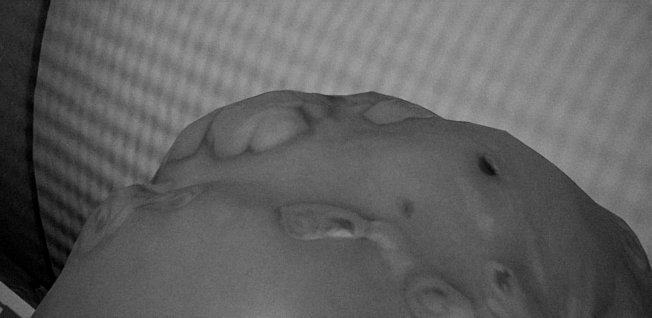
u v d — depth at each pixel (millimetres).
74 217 400
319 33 333
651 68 276
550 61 291
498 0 306
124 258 127
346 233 124
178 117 361
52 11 406
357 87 320
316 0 338
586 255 131
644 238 264
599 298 131
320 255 122
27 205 417
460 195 129
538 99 289
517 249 128
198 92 356
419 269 124
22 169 414
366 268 122
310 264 121
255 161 134
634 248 142
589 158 277
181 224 126
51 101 403
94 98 388
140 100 373
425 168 130
